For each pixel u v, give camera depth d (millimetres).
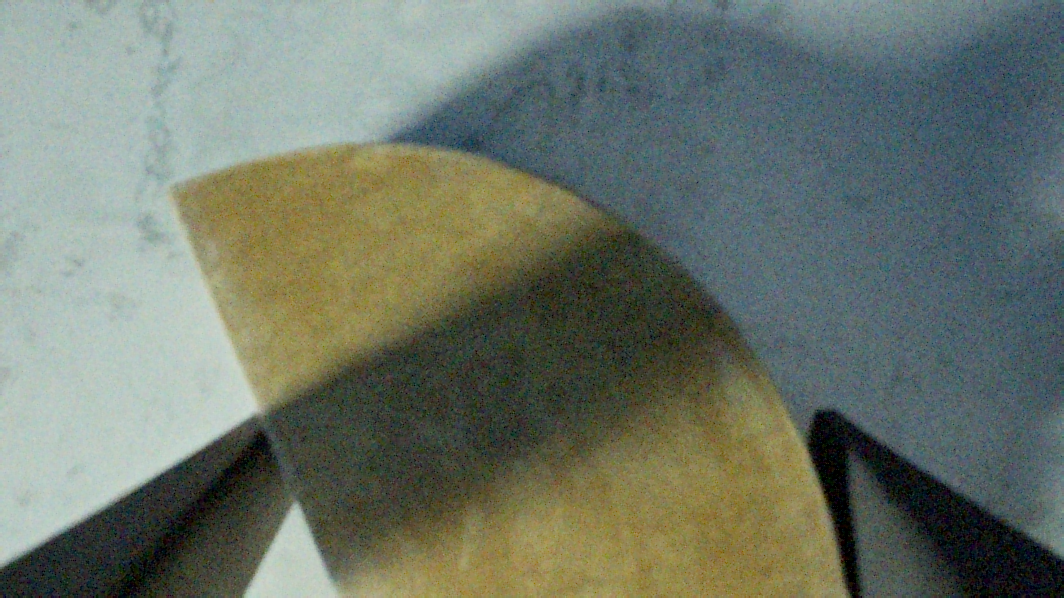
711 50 144
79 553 75
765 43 144
